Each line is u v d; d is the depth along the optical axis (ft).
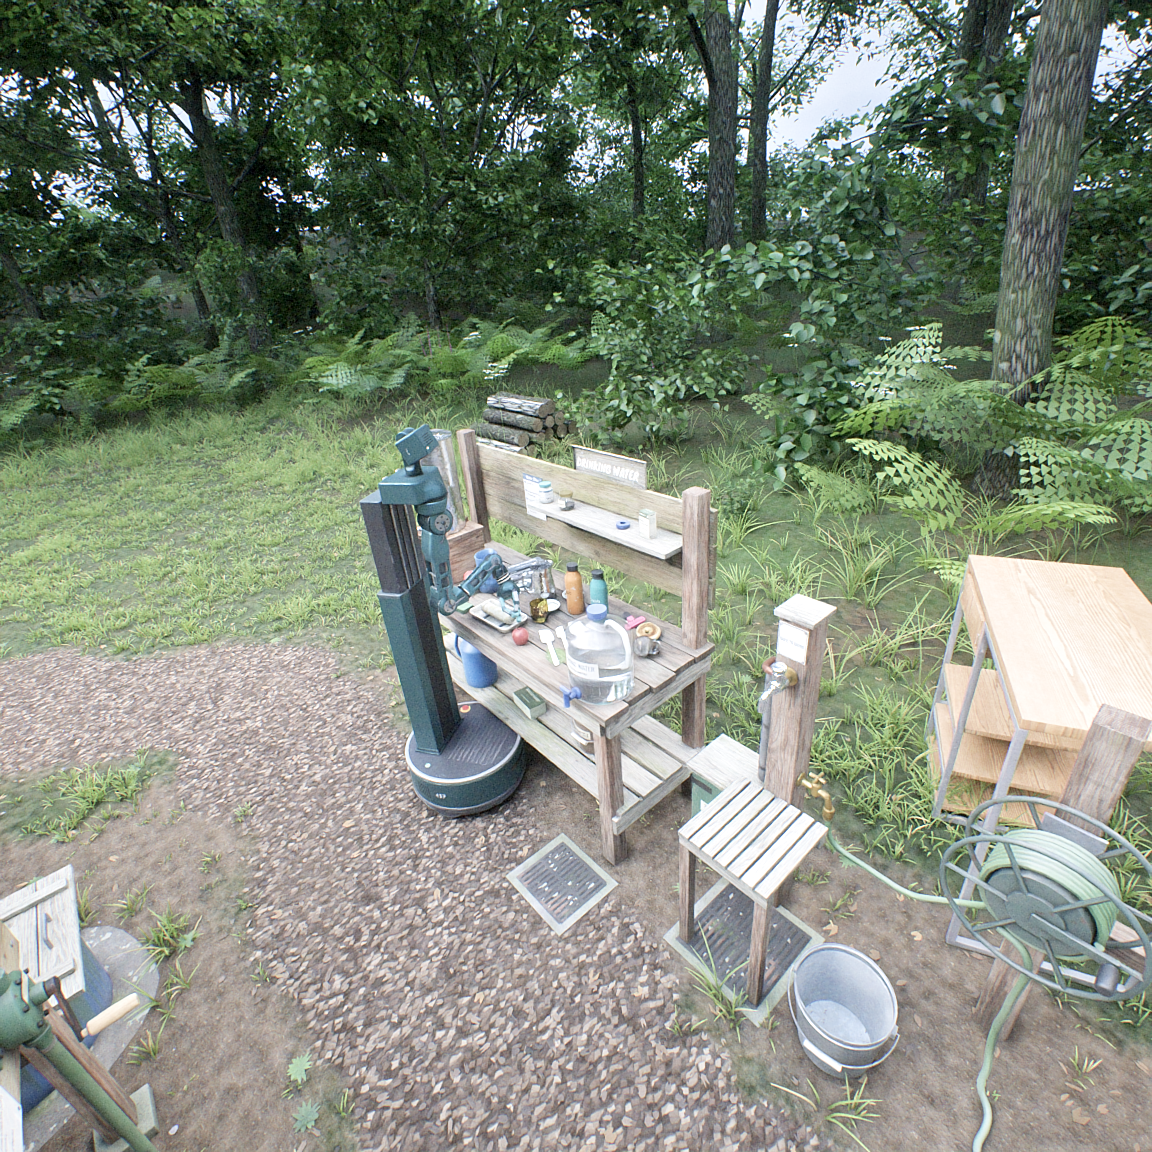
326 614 14.541
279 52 47.481
